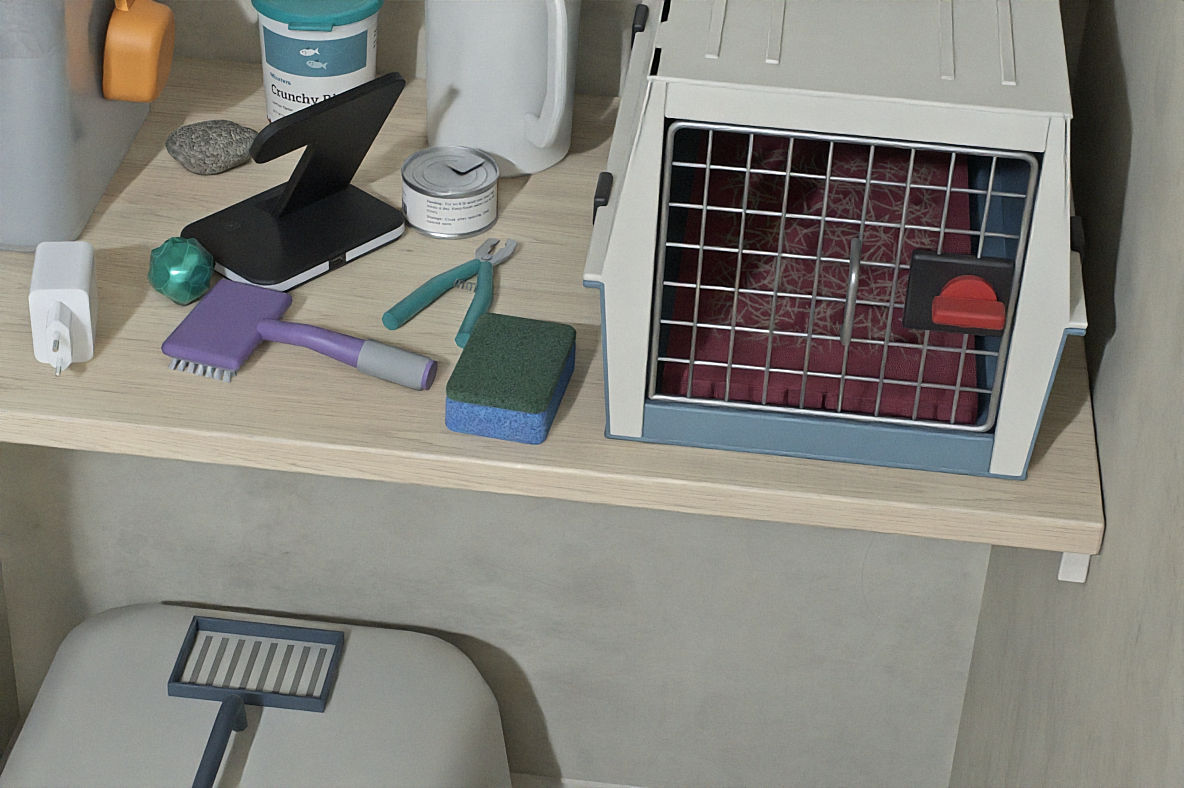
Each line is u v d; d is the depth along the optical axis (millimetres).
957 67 1368
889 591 2119
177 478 2138
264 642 2049
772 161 1748
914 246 1656
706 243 1647
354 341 1523
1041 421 1443
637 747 2259
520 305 1611
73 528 2184
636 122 1438
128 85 1652
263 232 1643
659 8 1550
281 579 2191
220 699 1983
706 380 1508
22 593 2236
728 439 1476
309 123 1550
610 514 2106
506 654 2211
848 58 1371
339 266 1635
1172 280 1304
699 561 2124
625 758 2268
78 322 1514
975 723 2063
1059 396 1550
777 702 2207
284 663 2027
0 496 2172
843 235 1664
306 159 1609
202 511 2156
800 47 1380
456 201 1660
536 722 2255
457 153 1711
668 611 2161
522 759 2284
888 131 1345
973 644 2143
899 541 2087
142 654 2029
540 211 1716
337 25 1722
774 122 1349
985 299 1391
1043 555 1726
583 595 2161
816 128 1349
